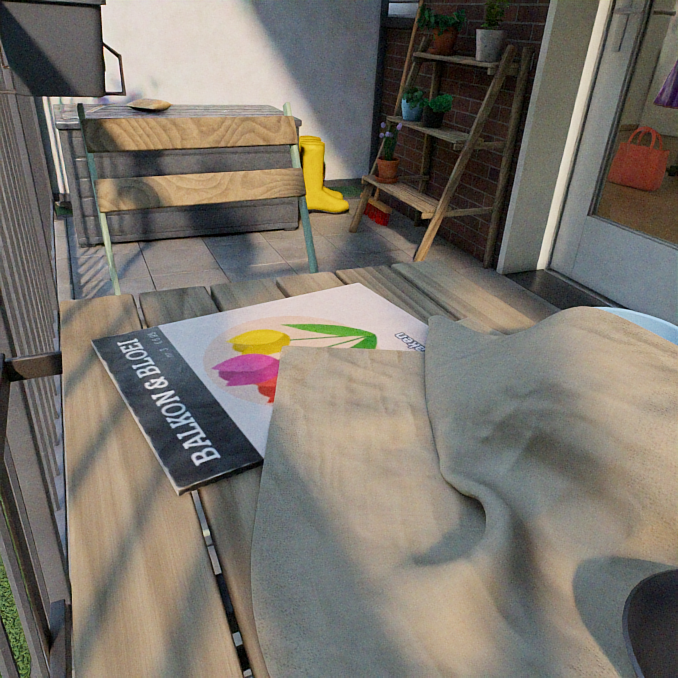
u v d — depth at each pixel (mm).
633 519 309
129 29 2848
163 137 1054
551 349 359
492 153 2646
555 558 328
